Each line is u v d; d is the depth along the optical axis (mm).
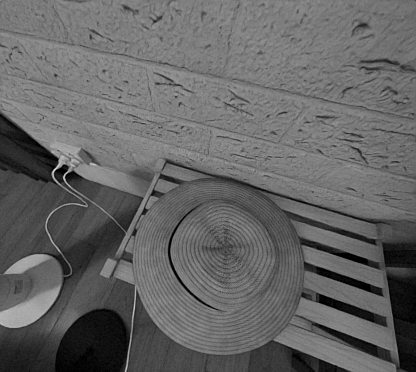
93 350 600
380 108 188
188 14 169
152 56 219
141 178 649
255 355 624
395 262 406
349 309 546
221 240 256
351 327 294
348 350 281
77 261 750
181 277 240
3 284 554
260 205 371
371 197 322
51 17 216
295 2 140
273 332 286
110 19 196
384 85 169
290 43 164
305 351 280
